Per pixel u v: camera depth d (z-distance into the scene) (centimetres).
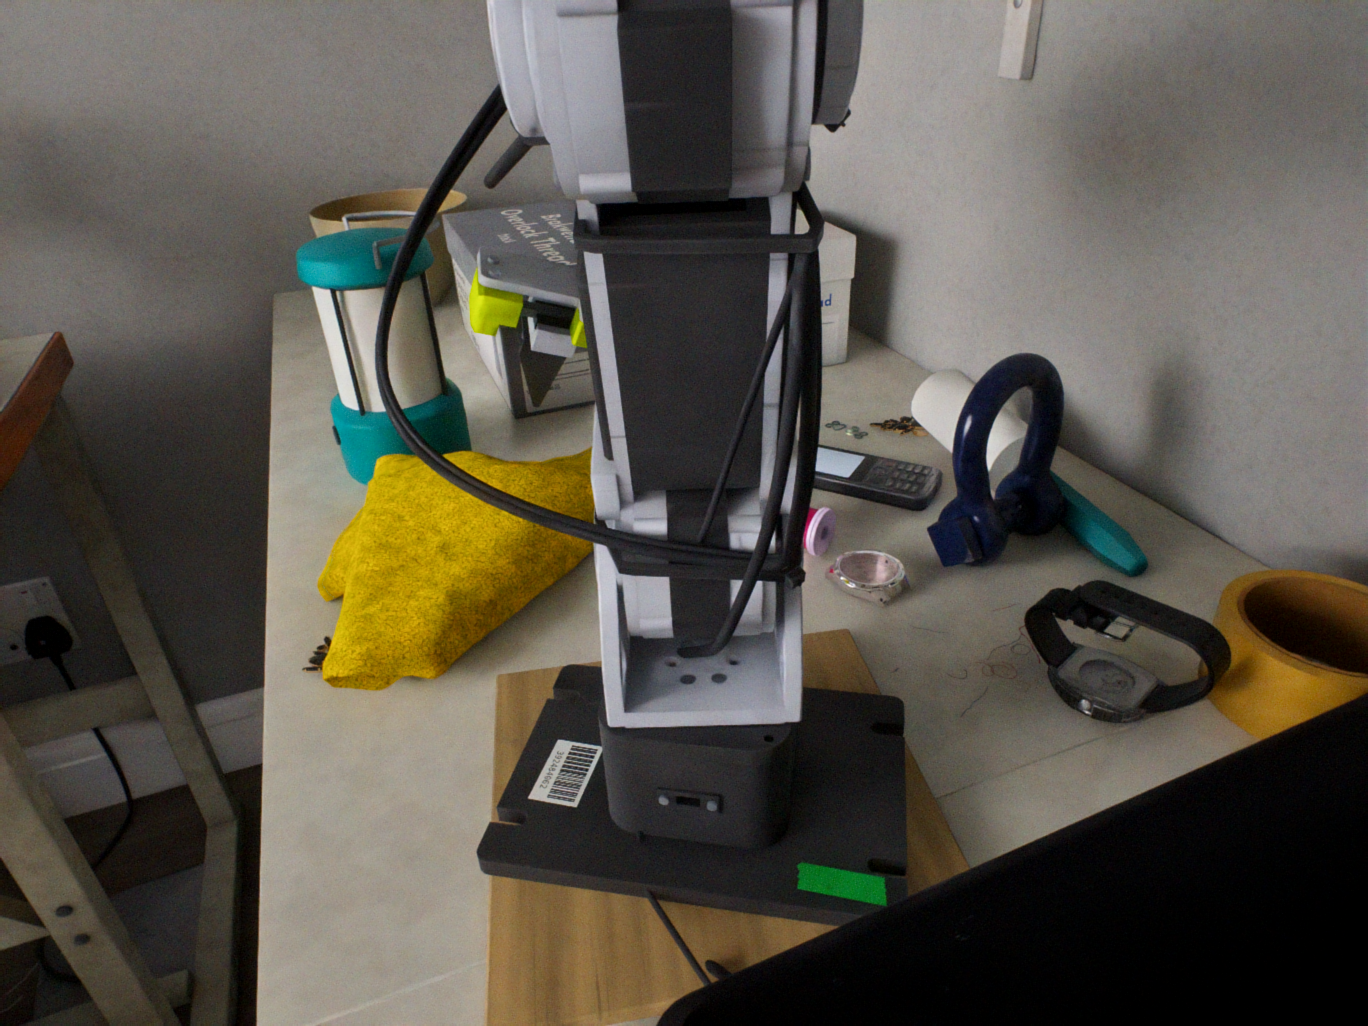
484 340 88.4
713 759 35.6
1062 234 67.2
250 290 117.1
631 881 36.8
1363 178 46.9
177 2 100.7
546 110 18.7
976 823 40.8
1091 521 58.1
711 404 29.0
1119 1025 26.7
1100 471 68.3
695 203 26.5
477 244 85.3
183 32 102.2
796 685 35.0
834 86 20.0
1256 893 26.2
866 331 96.2
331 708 49.1
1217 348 57.1
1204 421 59.2
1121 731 45.3
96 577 109.8
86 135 103.3
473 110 116.8
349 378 67.1
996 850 39.5
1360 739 24.0
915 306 86.8
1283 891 27.0
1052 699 47.4
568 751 43.1
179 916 125.2
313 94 109.5
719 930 35.7
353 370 65.9
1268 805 23.5
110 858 134.3
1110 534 56.9
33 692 131.6
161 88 103.8
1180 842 22.4
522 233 88.4
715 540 32.4
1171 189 57.7
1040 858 19.9
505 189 122.8
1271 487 55.7
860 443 74.0
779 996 18.1
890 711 44.6
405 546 54.9
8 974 118.9
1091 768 43.3
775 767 35.8
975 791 42.4
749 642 39.3
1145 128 58.5
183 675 139.0
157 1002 88.4
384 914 38.0
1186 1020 29.0
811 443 27.1
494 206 123.3
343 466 74.1
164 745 141.7
